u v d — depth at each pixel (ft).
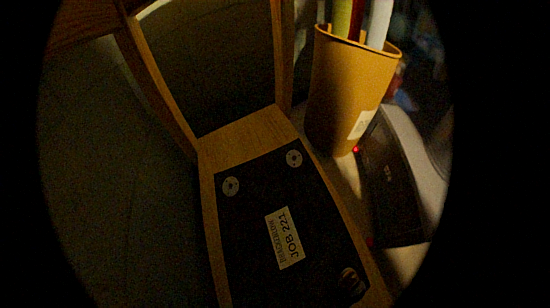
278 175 0.795
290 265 0.440
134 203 0.587
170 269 0.593
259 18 1.456
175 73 1.495
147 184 0.799
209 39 1.421
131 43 0.609
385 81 0.715
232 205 0.728
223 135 1.617
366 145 1.294
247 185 0.799
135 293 0.242
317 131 1.734
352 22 1.010
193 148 1.489
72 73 0.241
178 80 1.569
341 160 1.657
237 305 0.344
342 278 0.291
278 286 0.383
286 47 1.135
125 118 0.730
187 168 1.718
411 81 2.187
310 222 0.555
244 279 0.436
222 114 2.217
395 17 1.325
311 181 0.706
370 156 1.166
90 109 0.386
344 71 0.962
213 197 1.109
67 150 0.197
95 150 0.387
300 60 2.101
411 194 0.380
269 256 0.497
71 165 0.206
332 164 1.672
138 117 0.913
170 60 1.367
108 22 0.357
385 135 0.882
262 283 0.409
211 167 1.339
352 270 0.298
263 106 2.437
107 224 0.318
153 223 0.686
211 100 1.971
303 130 2.249
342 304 0.209
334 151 1.625
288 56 1.207
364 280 0.230
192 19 1.193
